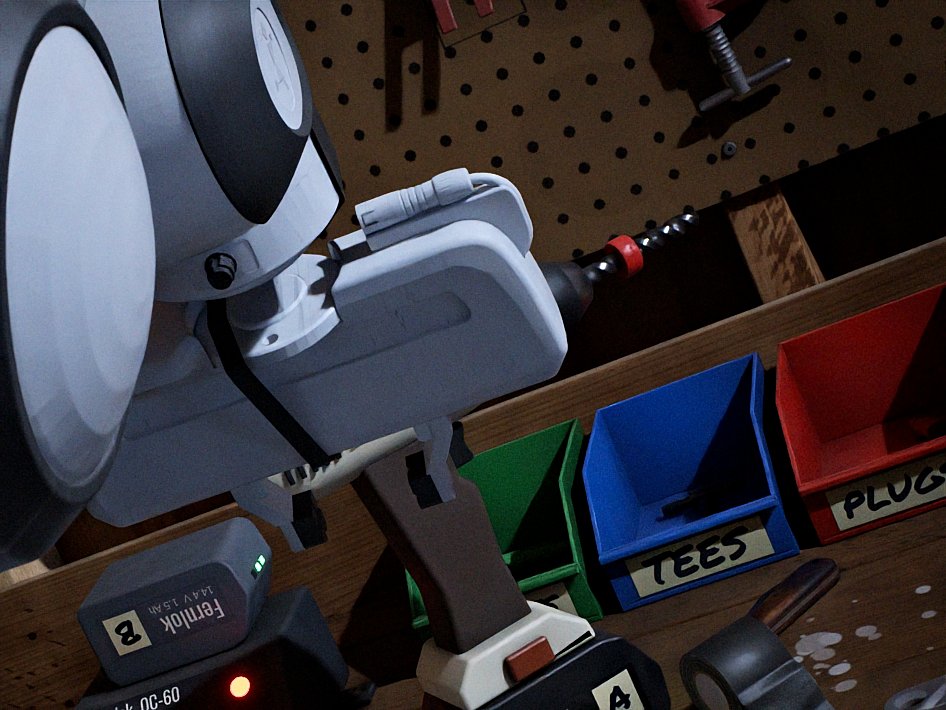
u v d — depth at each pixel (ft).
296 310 2.897
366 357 2.921
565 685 4.070
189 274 2.743
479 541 4.040
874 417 4.994
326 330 2.869
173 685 4.774
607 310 5.398
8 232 1.052
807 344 4.958
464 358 2.926
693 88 4.857
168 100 2.287
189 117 2.290
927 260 4.891
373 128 5.013
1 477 1.084
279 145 2.377
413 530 3.992
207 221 2.372
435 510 4.002
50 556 5.849
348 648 5.213
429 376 2.940
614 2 4.819
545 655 4.046
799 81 4.813
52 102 1.087
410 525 3.989
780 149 4.873
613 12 4.827
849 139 4.840
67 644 5.628
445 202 2.836
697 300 5.350
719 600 4.544
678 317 5.374
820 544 4.580
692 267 5.323
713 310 5.353
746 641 3.936
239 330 2.914
